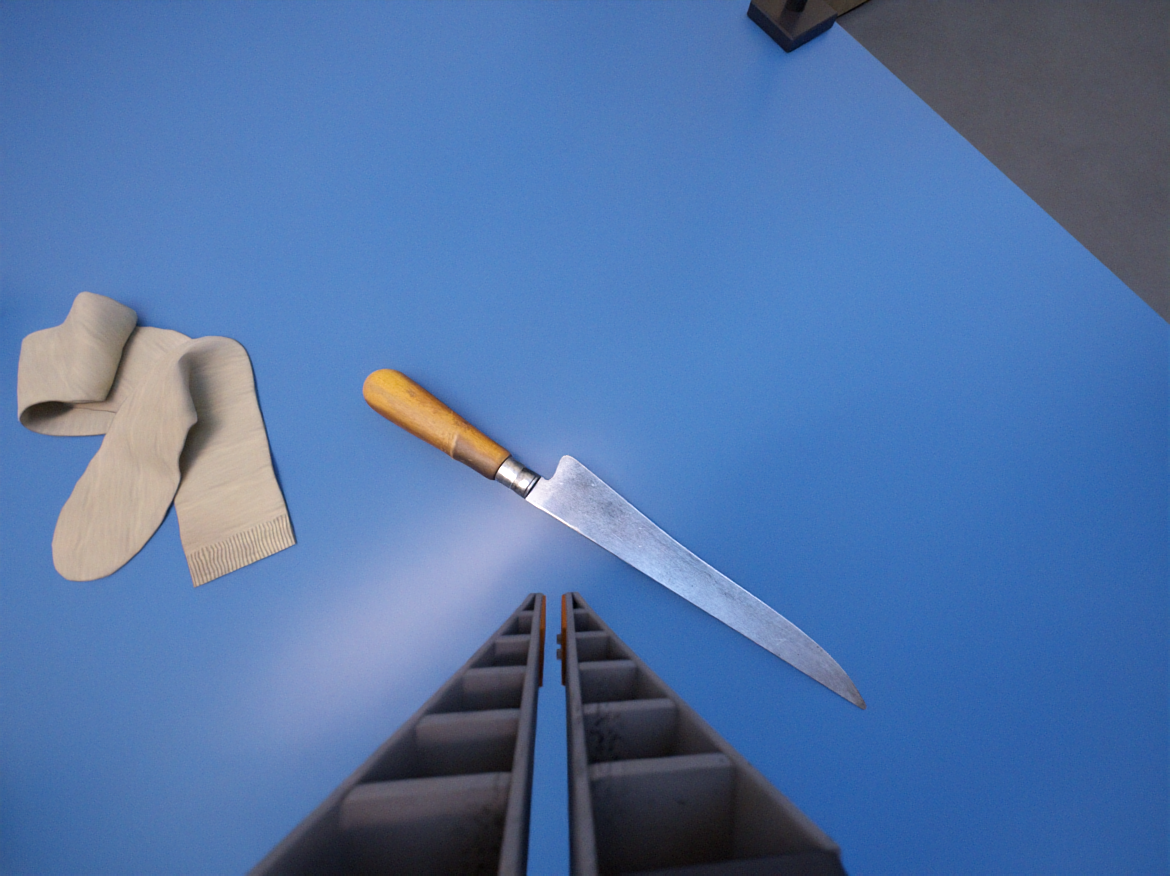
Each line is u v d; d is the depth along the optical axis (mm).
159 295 294
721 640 257
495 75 352
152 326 289
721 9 380
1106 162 1297
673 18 375
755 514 276
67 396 257
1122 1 1471
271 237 308
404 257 309
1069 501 286
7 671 237
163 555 255
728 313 309
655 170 336
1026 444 295
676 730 72
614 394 291
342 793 53
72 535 253
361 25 359
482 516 268
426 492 270
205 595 251
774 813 53
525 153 335
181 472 264
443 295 303
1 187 309
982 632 264
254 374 284
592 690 83
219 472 265
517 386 289
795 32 361
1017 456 292
